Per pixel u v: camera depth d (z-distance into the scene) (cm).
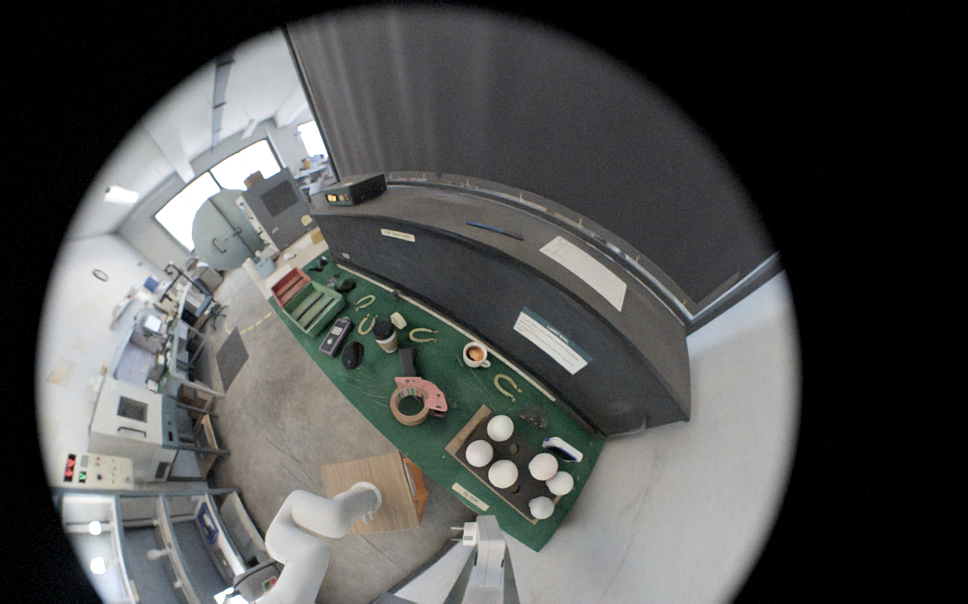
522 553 42.8
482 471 44.0
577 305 24.1
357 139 35.0
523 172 25.7
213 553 60.5
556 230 32.7
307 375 151.3
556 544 34.2
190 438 121.3
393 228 40.9
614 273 26.2
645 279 22.4
